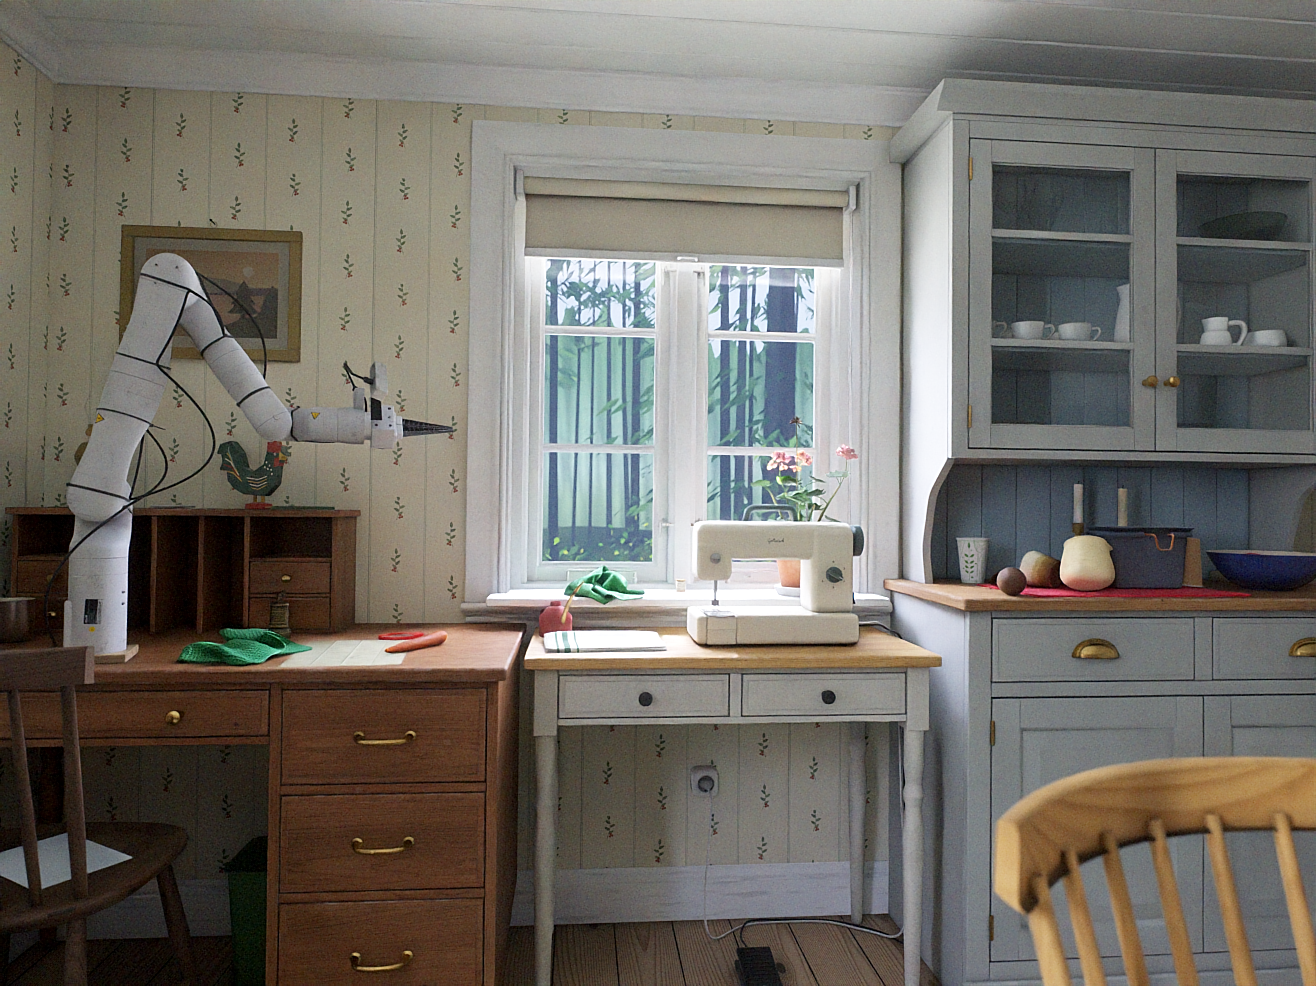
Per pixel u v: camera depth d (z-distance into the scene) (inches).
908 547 85.97
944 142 78.54
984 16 73.87
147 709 59.02
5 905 49.80
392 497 83.82
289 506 77.92
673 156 86.33
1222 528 90.46
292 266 82.65
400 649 66.01
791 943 80.94
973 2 71.85
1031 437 77.05
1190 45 78.03
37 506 79.90
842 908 86.70
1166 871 26.67
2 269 74.62
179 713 58.20
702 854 86.04
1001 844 22.71
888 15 73.90
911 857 70.60
